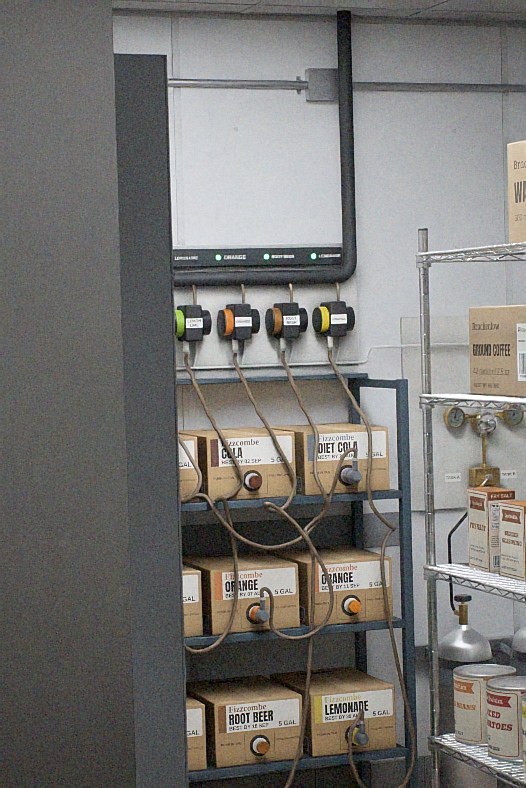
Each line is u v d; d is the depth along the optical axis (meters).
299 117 6.402
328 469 5.992
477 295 6.649
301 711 5.984
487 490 4.687
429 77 6.562
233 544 5.846
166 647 1.703
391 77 6.513
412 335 6.544
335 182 6.453
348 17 6.330
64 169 1.309
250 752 5.929
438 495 6.595
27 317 1.303
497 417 6.664
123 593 1.332
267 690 6.068
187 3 6.095
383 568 6.036
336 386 6.476
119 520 1.329
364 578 6.045
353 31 6.460
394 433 6.555
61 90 1.306
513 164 4.396
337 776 6.505
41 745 1.315
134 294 1.684
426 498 4.793
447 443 6.601
